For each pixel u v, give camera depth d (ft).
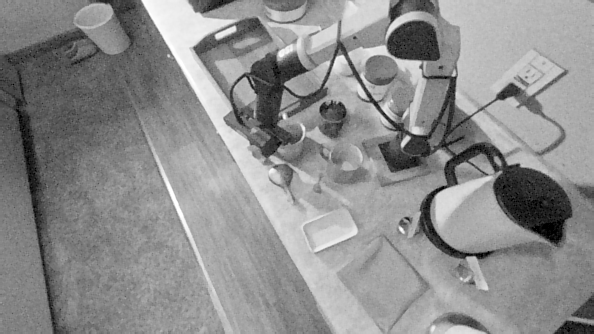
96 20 6.934
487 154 1.516
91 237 4.968
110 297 4.502
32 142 5.972
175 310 4.380
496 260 1.849
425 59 1.086
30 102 6.500
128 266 4.714
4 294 3.504
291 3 2.806
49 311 3.998
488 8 1.663
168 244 4.860
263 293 4.446
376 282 1.784
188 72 2.746
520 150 1.885
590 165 1.608
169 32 3.030
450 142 2.245
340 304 1.762
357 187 2.124
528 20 1.516
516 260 1.844
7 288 3.578
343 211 2.021
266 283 4.513
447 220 1.714
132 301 4.463
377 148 2.210
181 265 4.690
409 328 1.690
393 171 2.099
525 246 1.882
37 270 4.142
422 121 1.561
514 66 1.686
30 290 3.863
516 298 1.742
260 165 2.242
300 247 1.931
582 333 2.093
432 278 1.813
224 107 2.528
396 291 1.756
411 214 2.012
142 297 4.484
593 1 0.632
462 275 1.663
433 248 1.899
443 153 2.230
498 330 1.668
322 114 2.313
